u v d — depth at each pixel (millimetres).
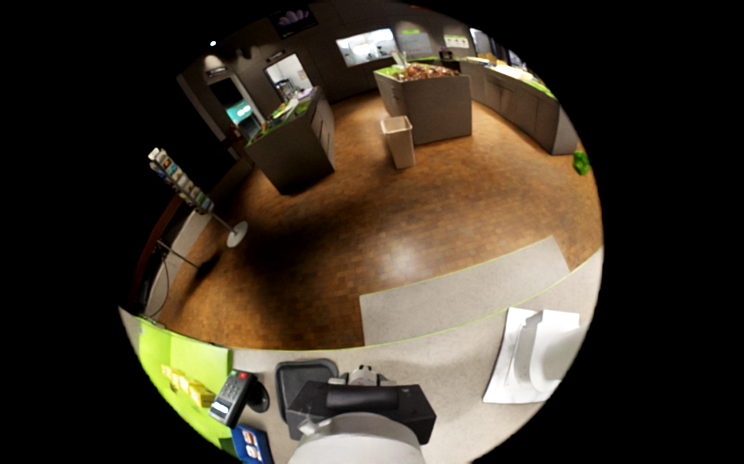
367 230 1730
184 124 2305
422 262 1399
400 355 317
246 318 1655
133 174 2421
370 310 631
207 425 236
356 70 3845
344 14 2161
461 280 574
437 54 3223
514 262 523
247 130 8502
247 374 321
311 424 69
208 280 2236
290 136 1899
